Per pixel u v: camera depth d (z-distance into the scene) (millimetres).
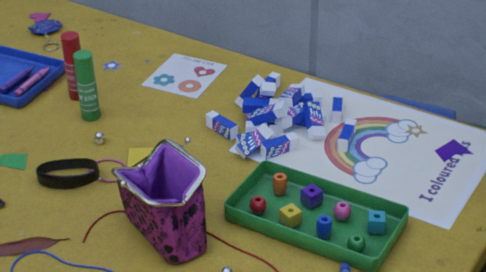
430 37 1718
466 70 1709
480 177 1037
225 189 1025
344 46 1847
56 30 1365
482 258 941
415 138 1106
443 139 1103
